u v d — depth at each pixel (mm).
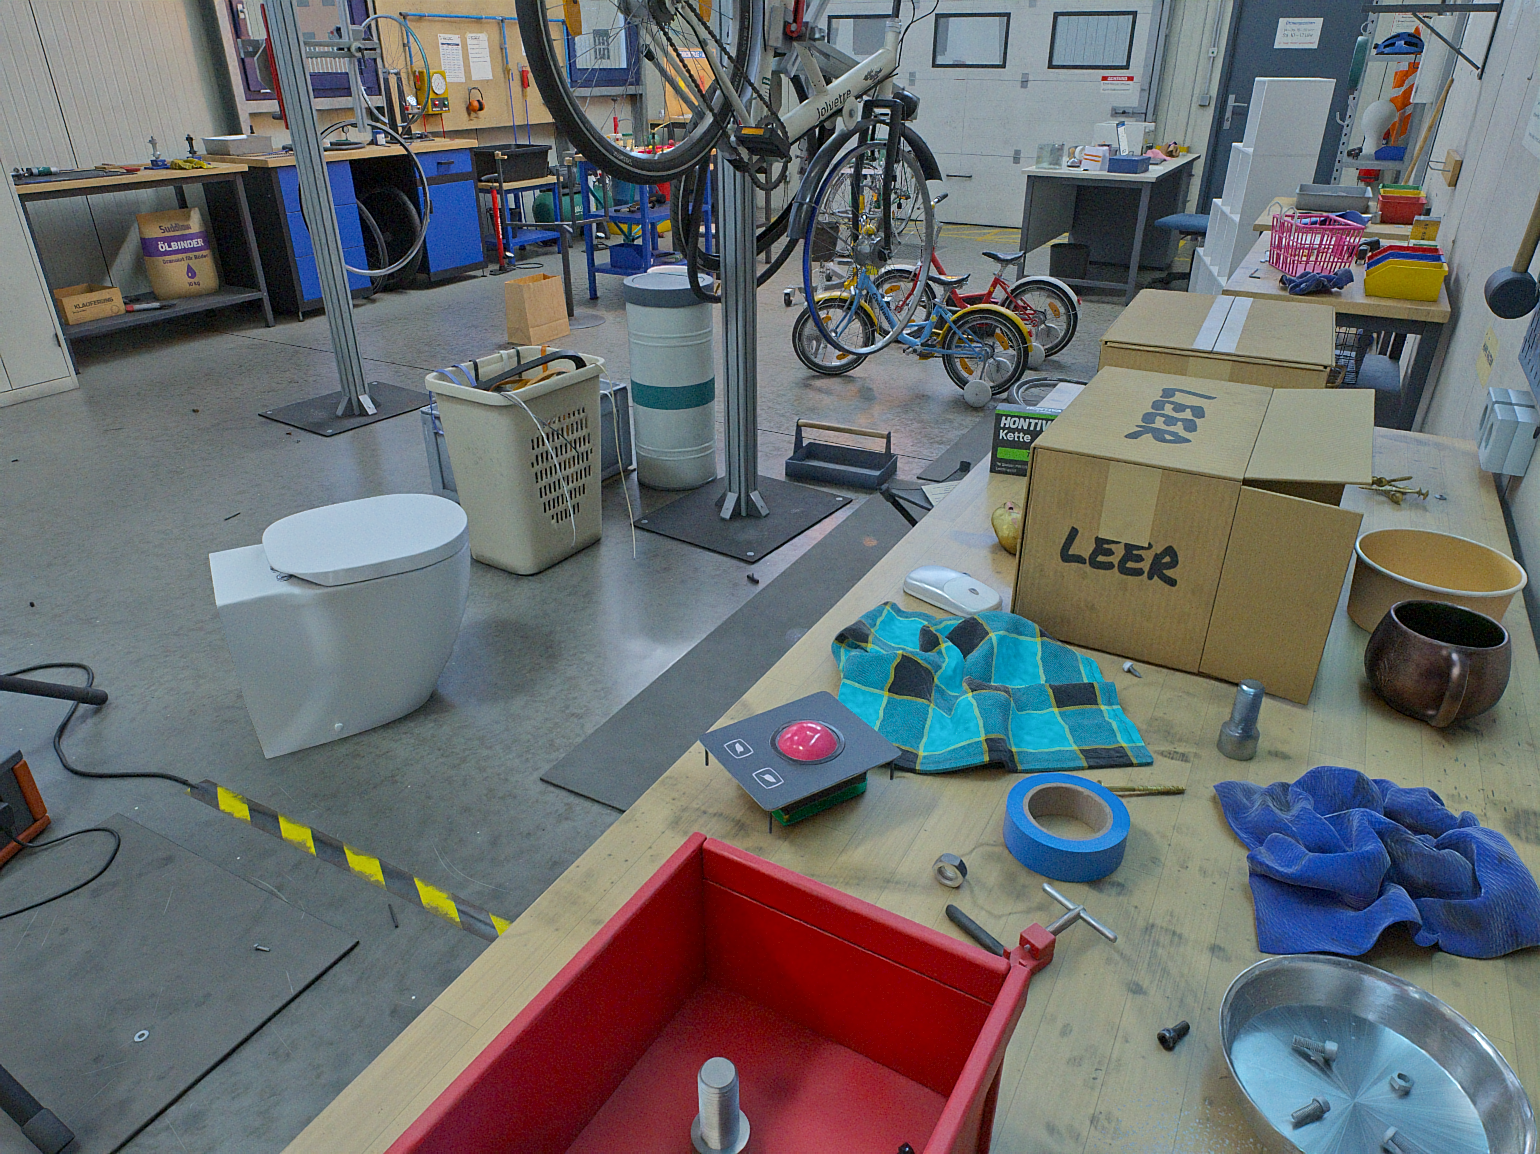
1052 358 5180
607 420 3580
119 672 2527
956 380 4608
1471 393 1900
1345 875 666
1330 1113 540
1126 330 1351
